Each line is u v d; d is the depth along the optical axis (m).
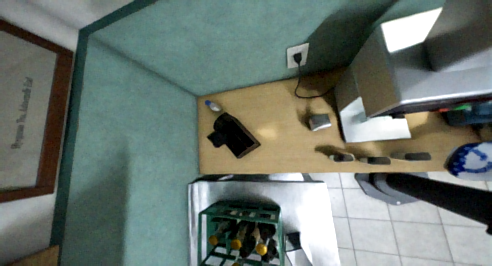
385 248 1.114
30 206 0.271
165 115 0.601
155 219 0.499
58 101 0.308
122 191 0.416
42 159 0.279
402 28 0.280
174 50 0.463
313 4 0.341
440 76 0.252
